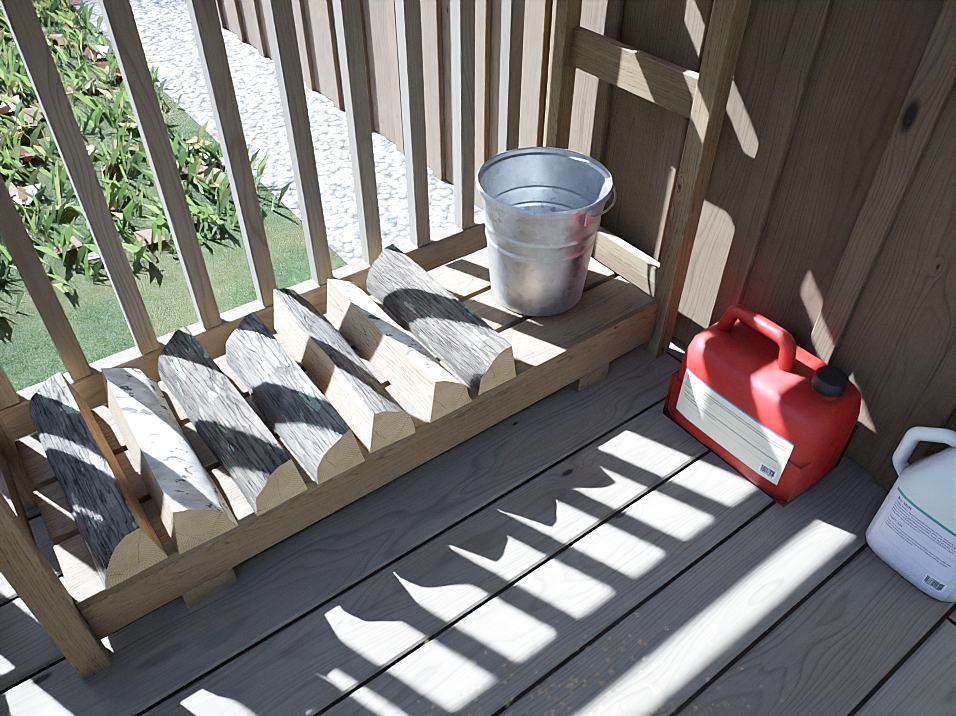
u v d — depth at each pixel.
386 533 1.237
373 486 1.244
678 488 1.309
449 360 1.325
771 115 1.194
